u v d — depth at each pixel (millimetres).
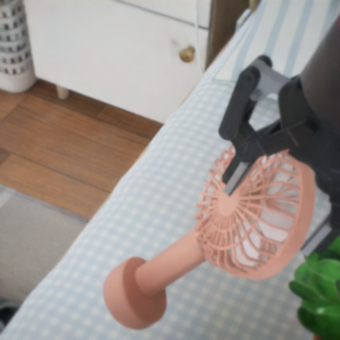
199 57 1387
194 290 794
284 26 987
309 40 954
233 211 507
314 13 986
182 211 870
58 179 1623
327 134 423
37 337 747
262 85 438
